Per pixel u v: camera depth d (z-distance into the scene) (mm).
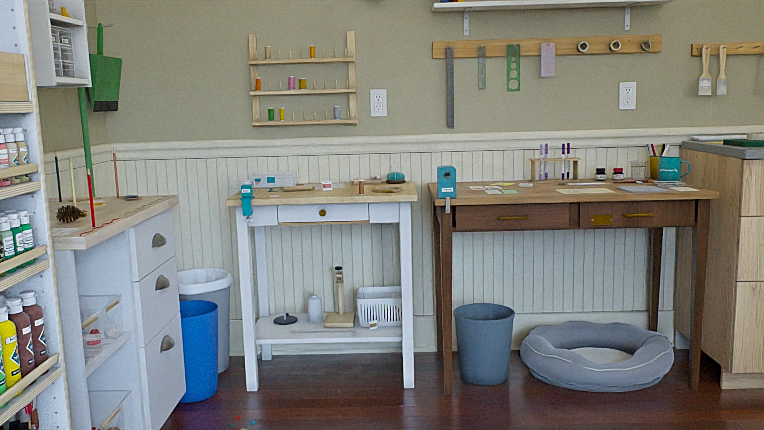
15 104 1279
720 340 2634
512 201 2493
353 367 2945
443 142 2965
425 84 2942
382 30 2909
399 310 2817
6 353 1263
